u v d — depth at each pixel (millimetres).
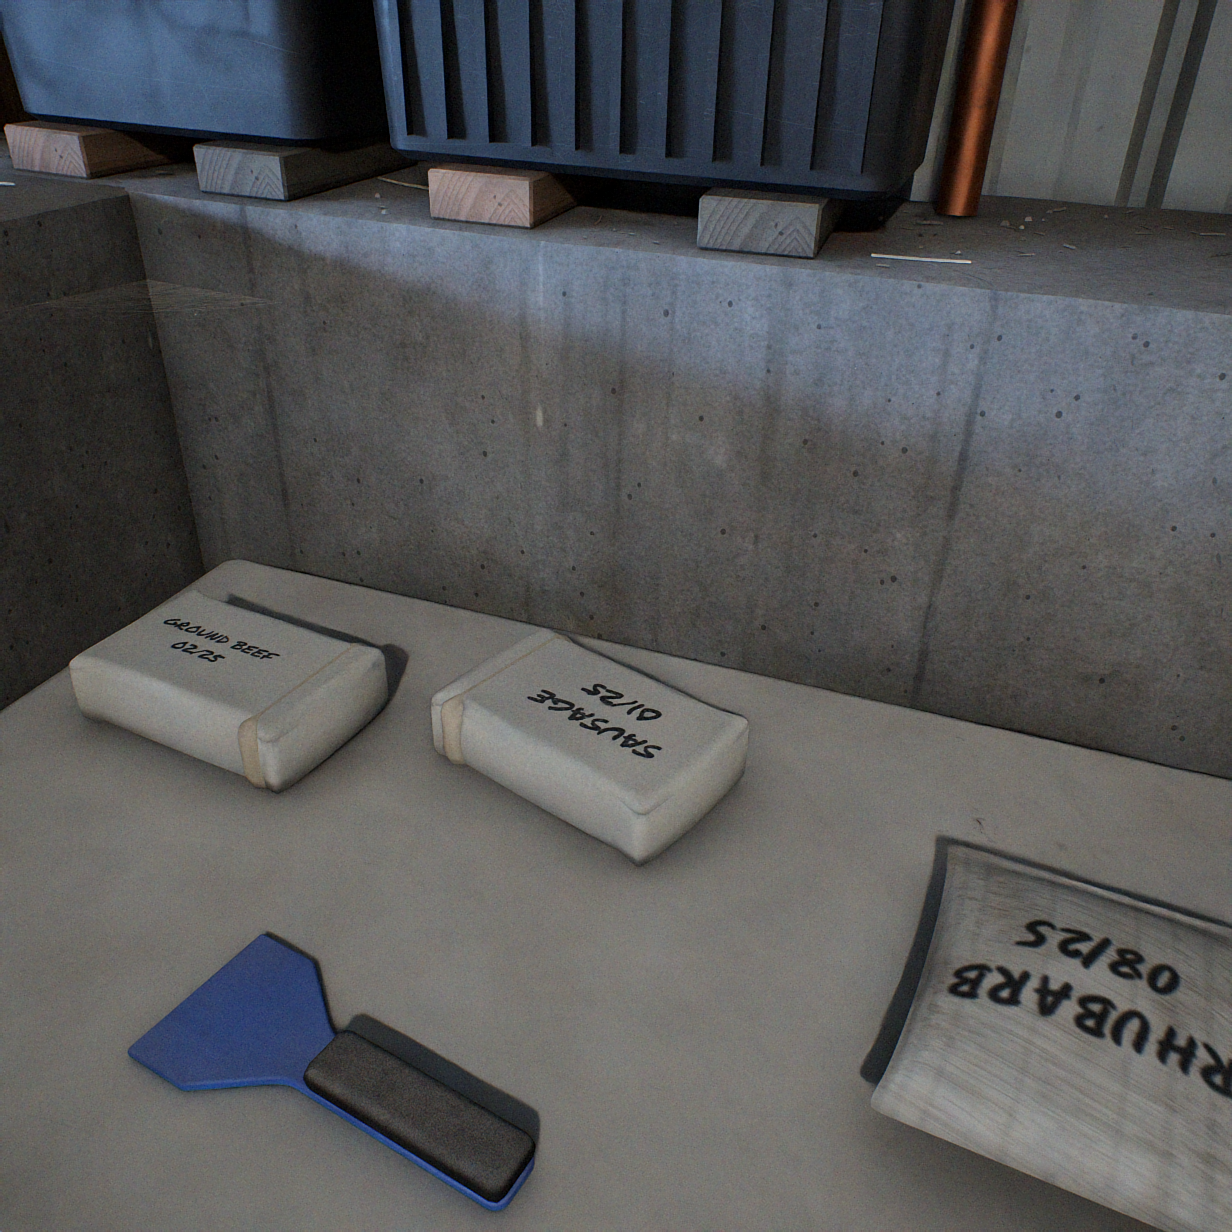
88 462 972
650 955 623
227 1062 551
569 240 842
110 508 1006
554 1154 520
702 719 725
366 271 910
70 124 1003
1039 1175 488
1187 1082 506
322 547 1072
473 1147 500
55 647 979
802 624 923
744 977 612
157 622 812
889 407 809
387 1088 524
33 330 892
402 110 866
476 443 952
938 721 823
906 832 717
